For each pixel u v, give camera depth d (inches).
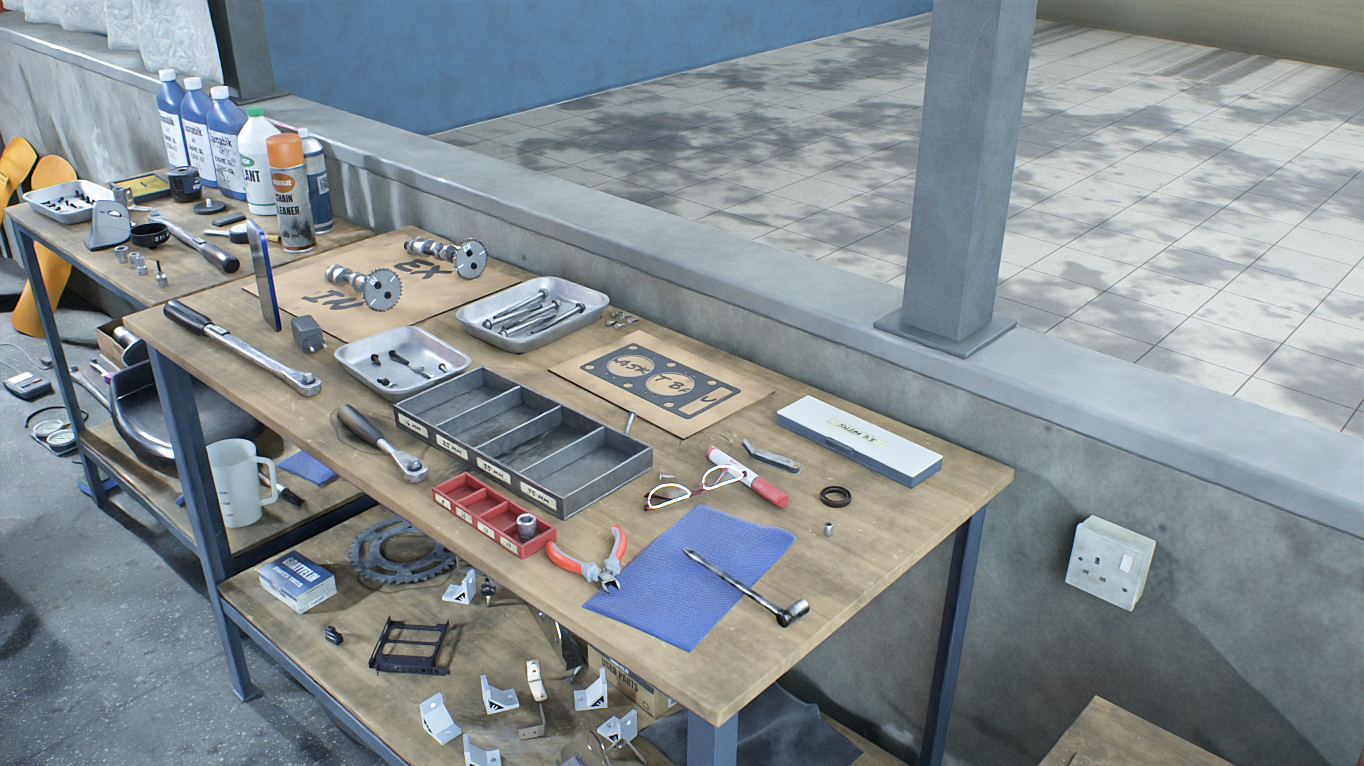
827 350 60.96
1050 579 56.15
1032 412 53.23
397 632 74.81
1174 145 213.54
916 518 50.16
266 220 88.43
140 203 92.22
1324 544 45.77
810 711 67.47
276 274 74.68
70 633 89.47
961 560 56.95
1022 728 60.95
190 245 83.71
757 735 65.73
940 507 50.92
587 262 72.31
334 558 81.89
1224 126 226.37
